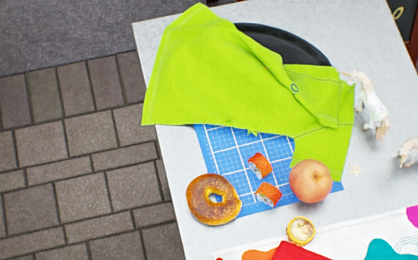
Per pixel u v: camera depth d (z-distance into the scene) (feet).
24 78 8.108
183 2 8.567
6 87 8.055
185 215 4.406
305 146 4.589
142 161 7.666
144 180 7.564
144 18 8.465
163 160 4.570
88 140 7.766
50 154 7.694
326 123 4.624
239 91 4.664
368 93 4.495
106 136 7.790
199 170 4.538
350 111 4.704
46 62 8.197
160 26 5.017
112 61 8.209
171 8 8.529
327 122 4.628
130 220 7.371
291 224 4.293
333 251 4.300
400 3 7.066
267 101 4.562
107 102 7.973
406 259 4.277
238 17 5.052
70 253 7.215
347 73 4.492
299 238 4.252
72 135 7.793
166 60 4.833
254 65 4.643
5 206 7.442
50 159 7.667
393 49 4.937
